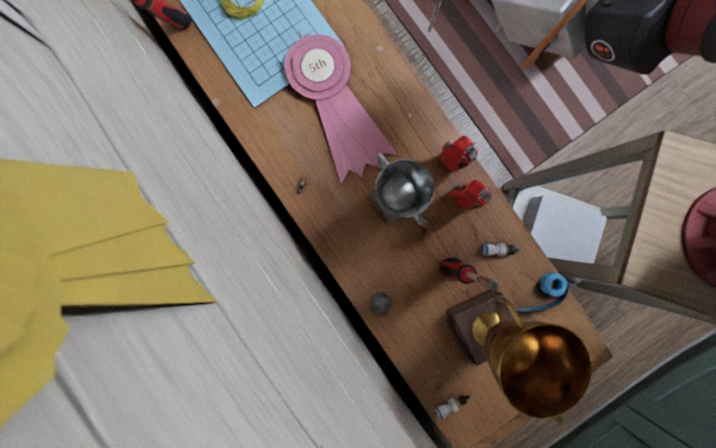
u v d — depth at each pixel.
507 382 0.492
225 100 0.676
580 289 1.657
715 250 0.725
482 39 1.688
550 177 1.243
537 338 0.521
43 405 0.109
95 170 0.203
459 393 0.659
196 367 0.190
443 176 0.671
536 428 1.638
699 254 0.741
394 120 0.674
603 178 1.672
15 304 0.095
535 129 1.674
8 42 0.222
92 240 0.159
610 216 1.461
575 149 1.677
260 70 0.674
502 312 0.610
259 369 0.252
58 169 0.167
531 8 0.377
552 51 0.409
